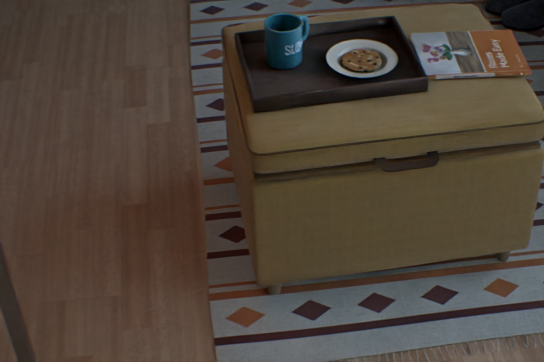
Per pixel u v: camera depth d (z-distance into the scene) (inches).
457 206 83.18
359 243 83.64
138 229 93.78
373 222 82.40
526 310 86.17
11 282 69.88
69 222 94.41
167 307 86.37
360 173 79.13
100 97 109.97
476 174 81.29
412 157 79.70
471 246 86.69
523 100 80.75
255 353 82.40
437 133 77.72
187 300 87.03
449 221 84.13
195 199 97.06
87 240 92.56
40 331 83.91
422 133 77.64
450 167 80.27
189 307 86.41
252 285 88.22
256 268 83.34
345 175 78.93
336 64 82.28
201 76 112.66
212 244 92.13
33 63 115.46
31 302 86.45
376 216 82.04
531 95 81.43
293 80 81.51
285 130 77.43
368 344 83.27
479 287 88.24
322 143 76.38
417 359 82.15
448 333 84.21
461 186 81.80
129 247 91.93
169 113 107.63
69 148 103.03
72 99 109.73
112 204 96.42
